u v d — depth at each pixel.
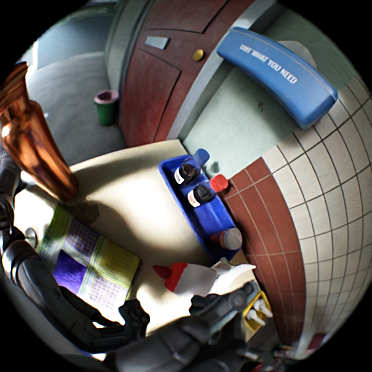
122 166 0.289
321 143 0.119
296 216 0.206
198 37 0.164
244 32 0.058
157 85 0.398
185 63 0.254
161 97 0.408
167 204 0.301
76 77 1.214
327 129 0.096
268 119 0.199
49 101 0.781
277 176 0.230
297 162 0.179
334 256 0.101
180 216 0.302
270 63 0.074
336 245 0.102
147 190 0.294
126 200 0.262
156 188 0.306
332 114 0.072
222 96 0.262
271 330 0.203
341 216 0.098
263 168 0.255
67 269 0.129
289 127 0.168
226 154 0.331
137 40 0.363
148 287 0.200
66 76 1.100
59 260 0.128
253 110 0.217
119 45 0.666
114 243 0.205
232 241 0.242
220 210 0.325
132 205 0.264
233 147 0.304
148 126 0.583
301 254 0.196
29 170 0.067
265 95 0.176
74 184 0.192
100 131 1.054
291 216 0.218
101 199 0.236
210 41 0.155
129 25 0.352
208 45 0.167
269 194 0.260
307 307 0.125
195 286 0.155
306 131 0.139
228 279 0.271
